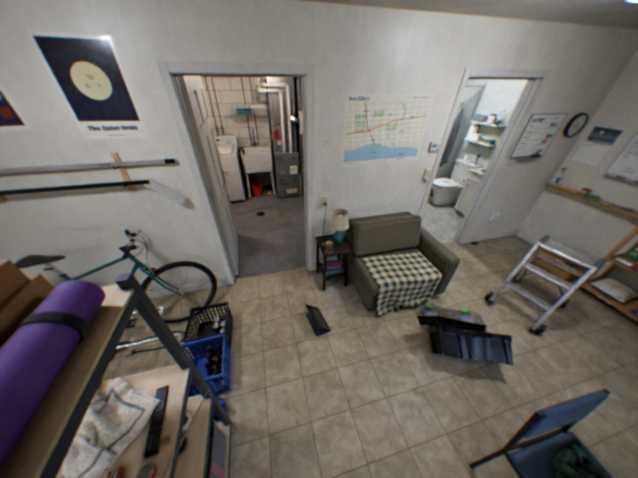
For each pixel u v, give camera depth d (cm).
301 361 196.4
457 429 159.7
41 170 156.8
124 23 130.4
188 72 148.7
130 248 166.6
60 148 155.6
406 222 238.3
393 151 220.8
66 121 148.4
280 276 278.7
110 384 97.5
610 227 258.0
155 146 168.9
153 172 178.6
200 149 188.5
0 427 37.2
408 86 189.5
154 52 140.2
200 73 151.4
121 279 69.0
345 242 245.9
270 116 379.9
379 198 249.8
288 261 301.2
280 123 389.7
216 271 251.3
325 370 190.6
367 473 141.6
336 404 171.0
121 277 69.6
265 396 174.8
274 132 390.1
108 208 185.5
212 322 225.0
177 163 179.2
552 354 203.9
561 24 191.7
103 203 182.4
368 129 201.9
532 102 227.0
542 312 240.2
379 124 201.8
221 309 217.0
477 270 291.3
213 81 379.4
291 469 142.6
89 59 135.0
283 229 363.2
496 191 290.8
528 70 206.6
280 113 373.8
